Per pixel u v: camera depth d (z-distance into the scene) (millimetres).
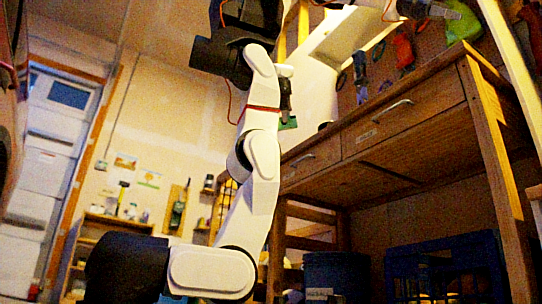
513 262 590
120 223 3206
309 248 1611
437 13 920
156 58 4295
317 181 1401
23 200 2822
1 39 994
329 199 1615
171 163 3892
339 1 1017
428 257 1068
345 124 1205
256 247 803
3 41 1026
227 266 713
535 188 583
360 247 1609
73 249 2746
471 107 778
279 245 1430
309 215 1691
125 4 3489
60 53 3620
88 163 3334
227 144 4435
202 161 4129
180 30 3822
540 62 994
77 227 3081
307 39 2845
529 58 1101
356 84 1289
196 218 3802
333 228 1767
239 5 1096
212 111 4508
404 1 1027
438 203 1303
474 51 851
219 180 2065
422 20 1645
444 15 899
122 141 3665
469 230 1151
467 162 1144
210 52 1018
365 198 1568
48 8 3533
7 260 2568
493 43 1244
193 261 691
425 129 911
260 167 851
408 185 1380
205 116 4413
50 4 3479
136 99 3953
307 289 1264
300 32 3053
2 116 1185
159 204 3628
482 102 755
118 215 3248
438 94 883
